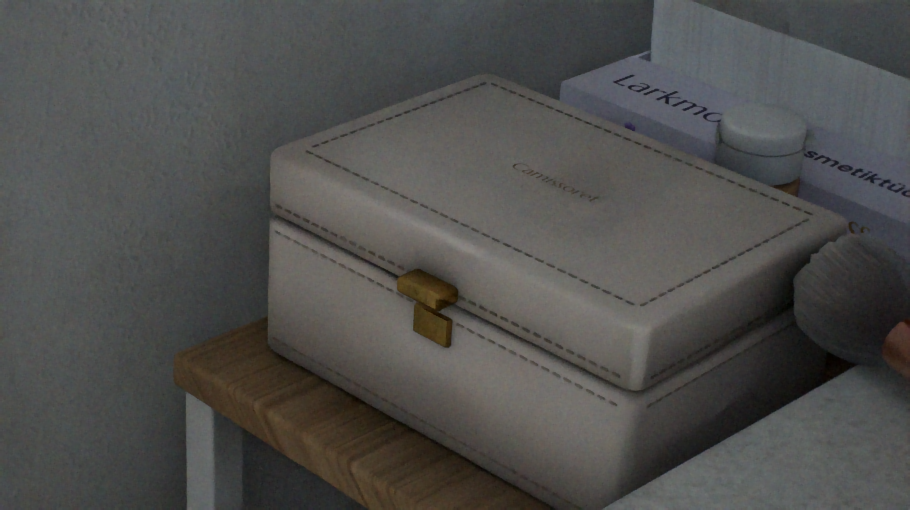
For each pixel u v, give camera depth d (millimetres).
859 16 998
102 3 795
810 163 870
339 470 773
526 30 988
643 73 950
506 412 748
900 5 979
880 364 719
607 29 1035
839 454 682
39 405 849
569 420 726
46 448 861
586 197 776
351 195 771
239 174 884
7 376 831
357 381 803
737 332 737
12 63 774
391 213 759
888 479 670
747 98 929
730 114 834
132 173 839
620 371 701
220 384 816
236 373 822
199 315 898
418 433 790
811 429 695
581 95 928
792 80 906
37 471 862
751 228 761
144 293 869
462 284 743
